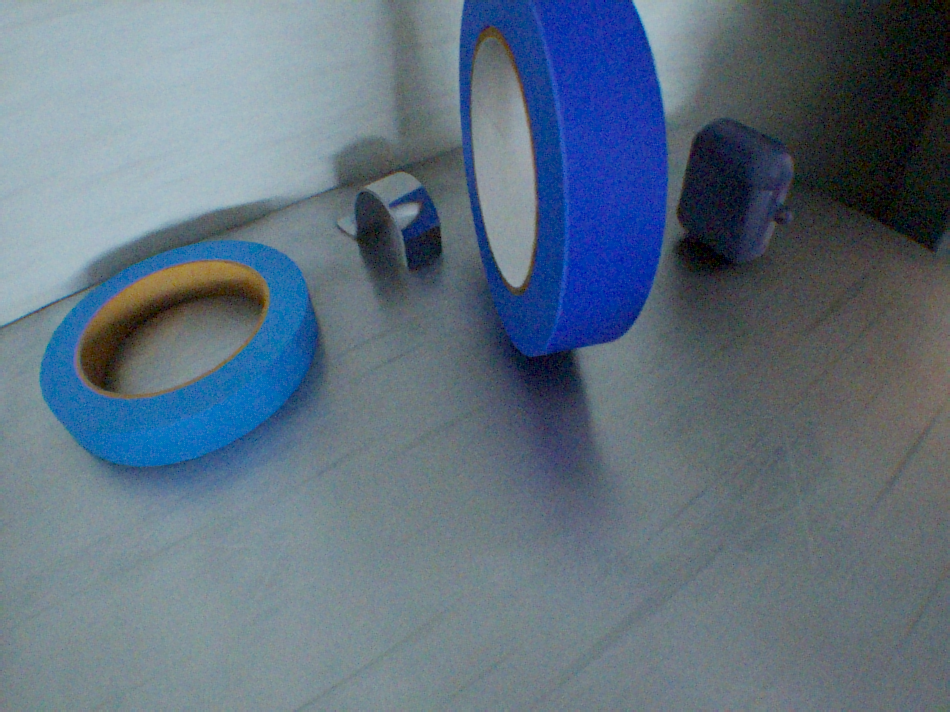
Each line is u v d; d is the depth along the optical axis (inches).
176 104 8.48
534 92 4.66
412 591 5.29
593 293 5.11
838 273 8.84
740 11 15.67
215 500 6.05
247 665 4.73
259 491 6.14
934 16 26.11
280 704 4.48
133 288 7.98
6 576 5.22
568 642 4.88
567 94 4.20
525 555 5.54
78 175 8.11
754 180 7.67
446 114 11.95
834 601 4.93
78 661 4.62
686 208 9.15
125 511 5.92
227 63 8.60
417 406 7.01
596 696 4.50
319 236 9.98
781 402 6.85
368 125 10.99
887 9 21.83
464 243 9.63
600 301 5.23
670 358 7.49
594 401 6.98
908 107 31.67
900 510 5.58
